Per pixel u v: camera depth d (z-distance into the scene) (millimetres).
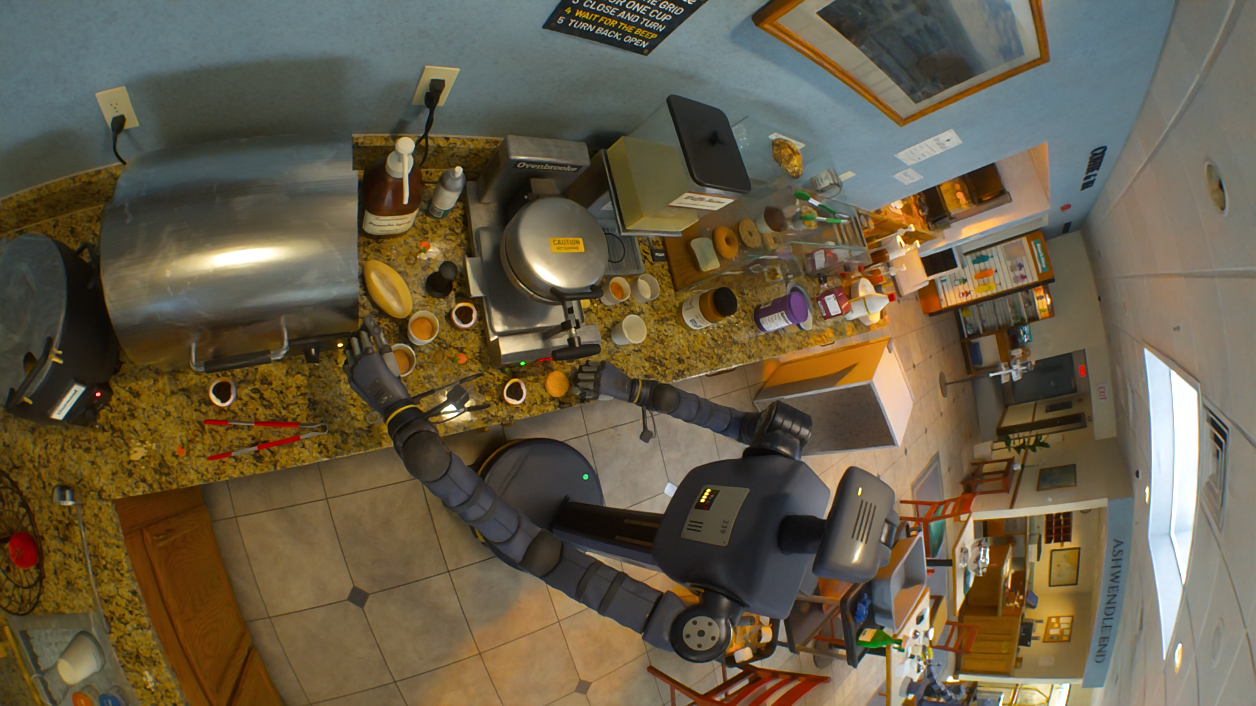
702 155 853
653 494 2271
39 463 270
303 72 528
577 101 917
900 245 2121
